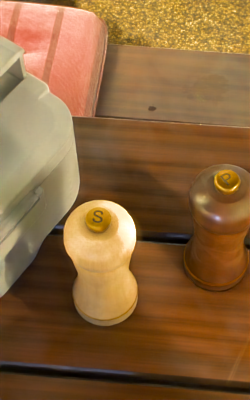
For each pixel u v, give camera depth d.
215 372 0.723
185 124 0.849
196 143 0.837
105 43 1.256
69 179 0.751
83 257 0.644
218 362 0.728
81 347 0.736
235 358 0.729
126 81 1.267
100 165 0.827
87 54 1.212
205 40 1.885
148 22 1.914
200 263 0.738
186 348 0.734
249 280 0.764
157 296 0.758
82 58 1.206
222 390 0.718
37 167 0.693
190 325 0.744
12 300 0.759
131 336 0.740
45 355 0.733
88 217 0.638
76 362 0.730
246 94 1.252
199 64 1.281
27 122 0.712
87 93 1.194
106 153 0.833
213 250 0.709
